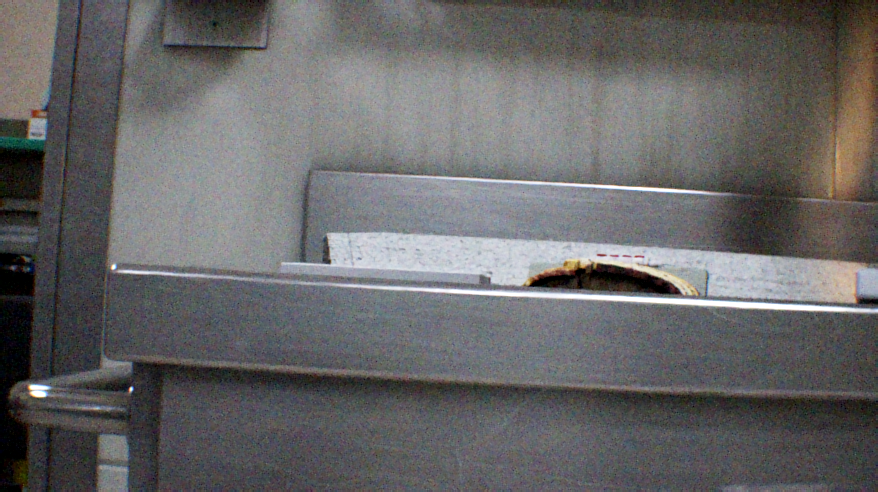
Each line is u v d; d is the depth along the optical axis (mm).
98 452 903
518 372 403
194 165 912
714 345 402
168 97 915
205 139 913
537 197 889
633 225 887
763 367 402
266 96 914
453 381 404
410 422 416
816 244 884
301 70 915
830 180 904
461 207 889
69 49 915
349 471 415
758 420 414
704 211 886
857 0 911
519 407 415
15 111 3964
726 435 414
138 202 912
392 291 405
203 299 406
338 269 529
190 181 912
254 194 911
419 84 913
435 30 915
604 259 517
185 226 910
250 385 417
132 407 435
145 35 918
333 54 915
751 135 907
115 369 600
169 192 912
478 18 914
